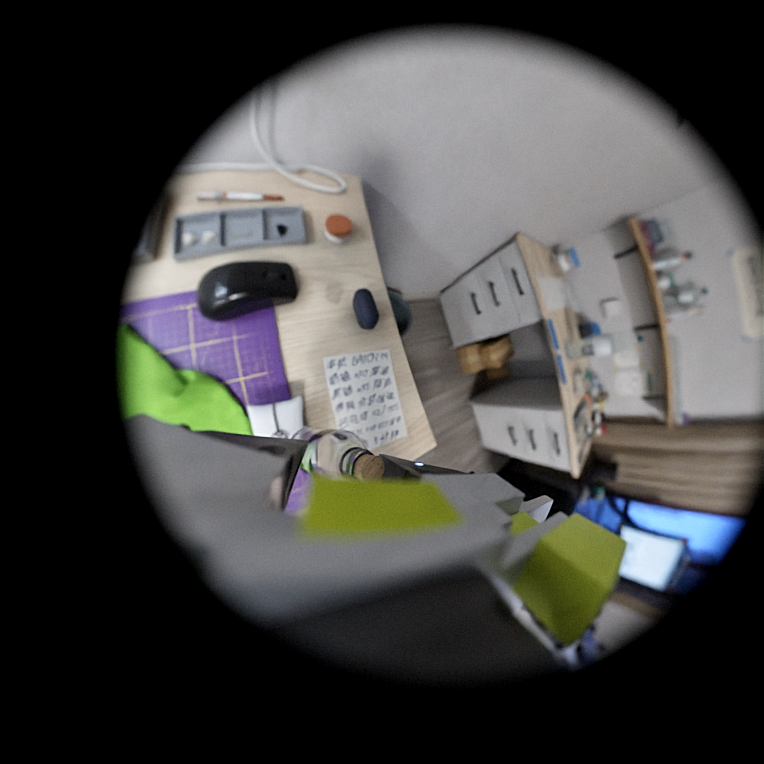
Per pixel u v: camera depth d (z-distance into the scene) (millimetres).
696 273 479
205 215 109
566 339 760
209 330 123
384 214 393
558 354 672
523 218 564
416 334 1115
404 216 425
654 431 736
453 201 418
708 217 361
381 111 160
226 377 132
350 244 240
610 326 874
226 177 120
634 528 653
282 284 163
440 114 187
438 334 1218
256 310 155
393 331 271
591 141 248
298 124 131
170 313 94
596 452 1002
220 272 111
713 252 395
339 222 209
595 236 783
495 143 260
